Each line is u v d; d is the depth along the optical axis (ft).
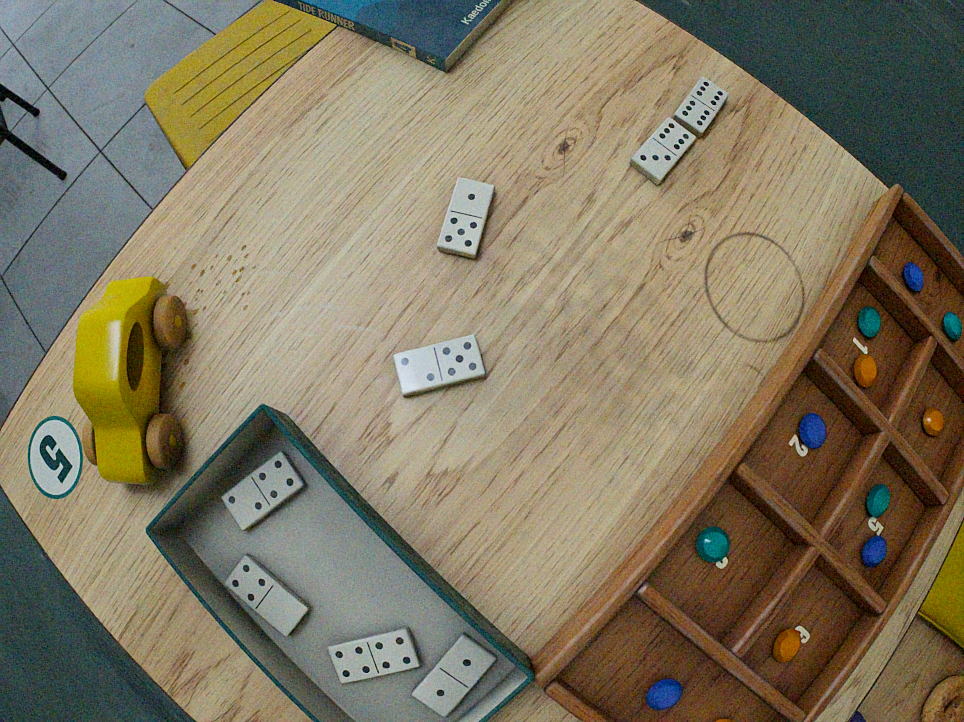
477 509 1.116
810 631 1.012
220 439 1.142
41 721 1.589
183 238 1.240
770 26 2.254
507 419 1.154
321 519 1.100
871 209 1.245
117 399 0.967
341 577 1.075
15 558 2.353
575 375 1.173
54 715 1.693
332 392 1.165
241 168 1.278
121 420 1.007
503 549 1.099
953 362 1.067
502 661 1.040
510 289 1.212
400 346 1.185
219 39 2.433
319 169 1.274
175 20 4.269
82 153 3.970
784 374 1.059
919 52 1.726
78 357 0.969
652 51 1.356
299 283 1.214
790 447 1.100
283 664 0.989
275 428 1.138
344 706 1.014
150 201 3.851
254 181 1.269
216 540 1.086
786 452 1.098
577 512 1.115
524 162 1.277
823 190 1.274
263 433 1.115
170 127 2.317
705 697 0.988
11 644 1.815
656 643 1.018
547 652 0.998
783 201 1.264
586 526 1.108
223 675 1.030
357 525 1.098
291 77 1.335
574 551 1.098
